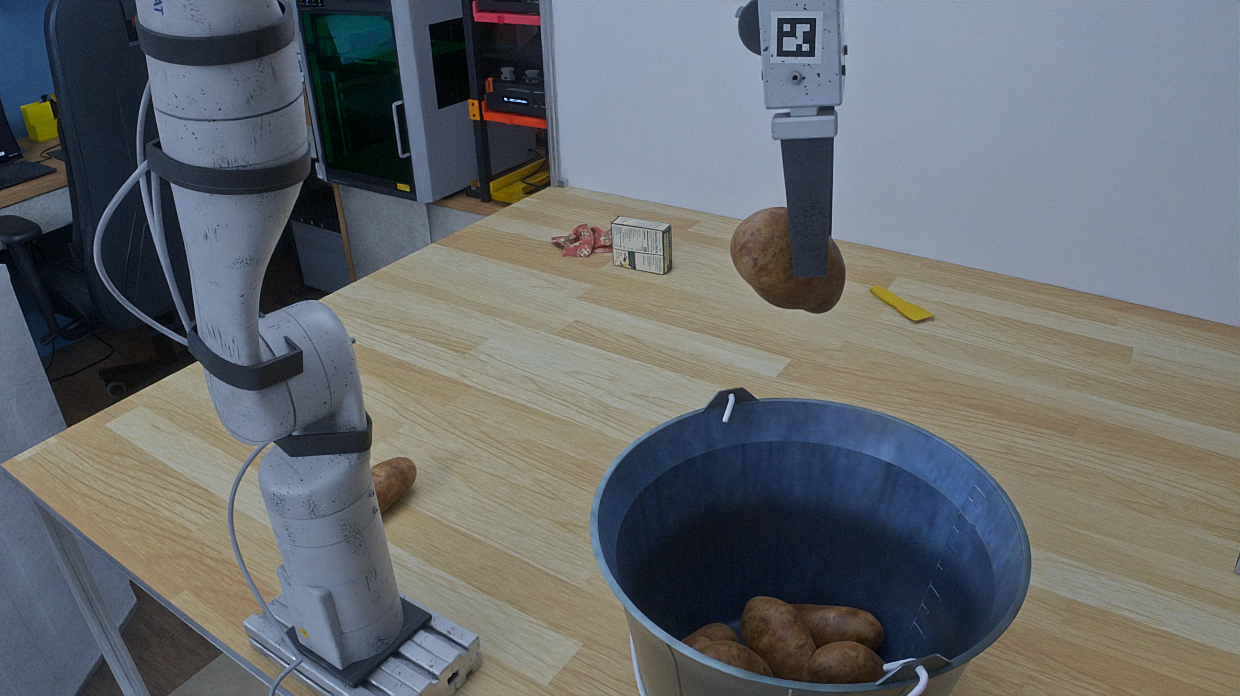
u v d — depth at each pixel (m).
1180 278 1.356
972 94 1.429
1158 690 0.744
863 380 1.239
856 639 0.752
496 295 1.526
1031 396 1.184
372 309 1.496
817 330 1.374
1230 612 0.816
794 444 0.779
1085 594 0.856
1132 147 1.318
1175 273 1.358
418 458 1.113
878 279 1.530
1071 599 0.852
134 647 1.824
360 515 0.708
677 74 1.737
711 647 0.699
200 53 0.463
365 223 2.824
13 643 1.513
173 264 2.252
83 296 2.198
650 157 1.861
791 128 0.471
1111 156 1.342
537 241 1.735
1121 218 1.373
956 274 1.538
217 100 0.483
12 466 1.116
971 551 0.667
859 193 1.626
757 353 1.317
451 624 0.812
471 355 1.343
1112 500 0.982
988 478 0.664
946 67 1.435
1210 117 1.232
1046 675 0.771
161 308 2.267
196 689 1.454
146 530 0.999
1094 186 1.378
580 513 1.009
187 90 0.478
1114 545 0.916
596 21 1.788
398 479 1.004
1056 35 1.313
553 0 1.825
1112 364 1.249
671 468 0.752
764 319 1.412
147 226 2.160
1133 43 1.253
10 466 1.116
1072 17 1.288
